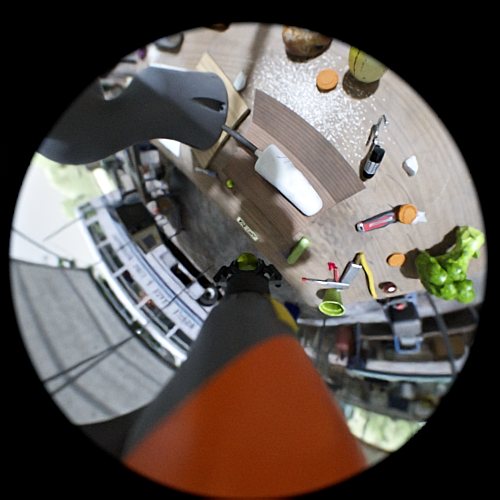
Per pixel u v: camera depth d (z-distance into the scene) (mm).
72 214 4153
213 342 58
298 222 300
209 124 204
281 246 420
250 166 276
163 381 1355
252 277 152
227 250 2135
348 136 134
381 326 1057
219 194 429
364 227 209
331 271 354
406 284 203
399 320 366
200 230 2267
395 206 151
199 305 3662
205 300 3870
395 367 1210
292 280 501
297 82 103
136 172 929
